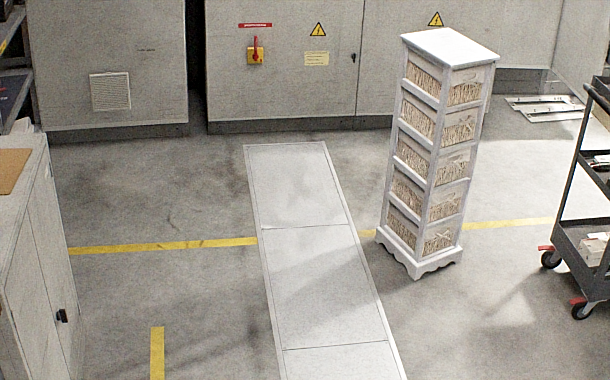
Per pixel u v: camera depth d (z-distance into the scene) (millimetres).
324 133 3702
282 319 2533
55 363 1838
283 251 2863
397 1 3323
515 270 2814
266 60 3404
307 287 2686
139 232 2930
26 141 1868
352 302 2624
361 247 2907
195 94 4036
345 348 2425
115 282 2659
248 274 2739
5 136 1890
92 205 3077
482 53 2326
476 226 3063
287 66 3441
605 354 2407
